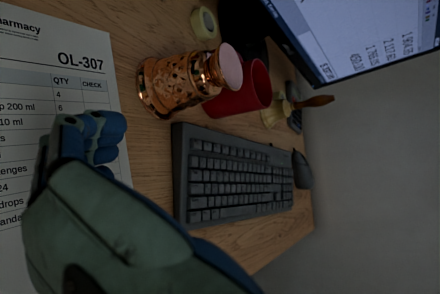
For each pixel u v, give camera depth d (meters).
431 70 0.822
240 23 0.644
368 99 0.902
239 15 0.648
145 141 0.383
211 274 0.081
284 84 0.897
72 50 0.312
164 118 0.415
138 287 0.080
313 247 0.967
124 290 0.081
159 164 0.399
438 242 0.797
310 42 0.621
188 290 0.077
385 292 0.856
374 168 0.885
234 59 0.370
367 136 0.899
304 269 0.979
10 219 0.243
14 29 0.266
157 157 0.398
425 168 0.819
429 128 0.819
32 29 0.279
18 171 0.253
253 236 0.596
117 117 0.150
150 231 0.086
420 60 0.836
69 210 0.093
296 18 0.544
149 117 0.395
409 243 0.831
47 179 0.100
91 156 0.171
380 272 0.865
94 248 0.090
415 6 0.543
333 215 0.940
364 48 0.663
